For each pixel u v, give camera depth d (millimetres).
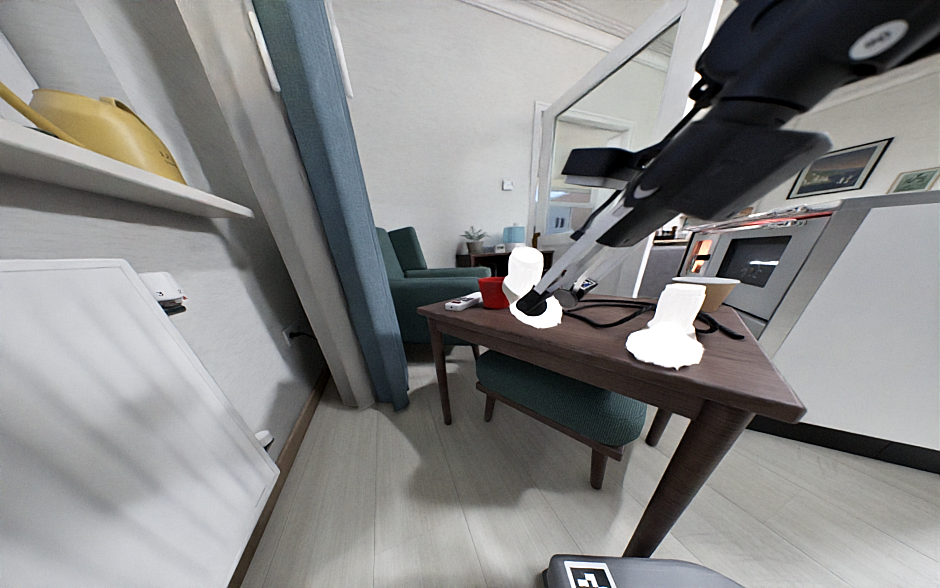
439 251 1766
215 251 520
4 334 163
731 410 208
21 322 170
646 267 1374
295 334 776
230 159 666
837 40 89
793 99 102
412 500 506
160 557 220
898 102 2146
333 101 455
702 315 276
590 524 447
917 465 520
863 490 485
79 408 192
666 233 2611
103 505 192
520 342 346
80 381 193
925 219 391
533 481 535
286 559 415
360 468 588
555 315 277
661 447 609
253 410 526
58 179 259
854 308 468
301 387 782
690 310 242
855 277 452
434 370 1067
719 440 223
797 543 406
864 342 480
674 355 222
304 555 420
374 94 1282
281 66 443
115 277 235
